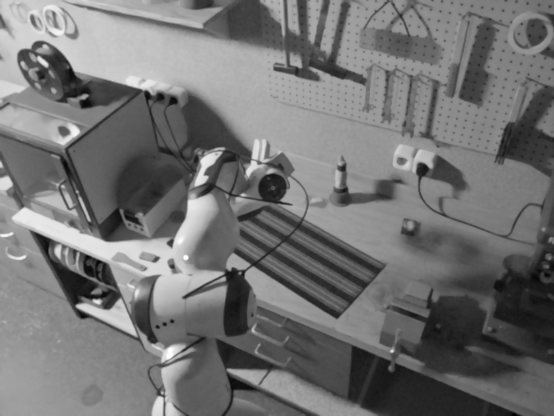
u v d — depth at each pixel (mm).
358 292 1591
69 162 1724
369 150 1827
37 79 1797
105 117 1806
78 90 1943
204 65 1939
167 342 894
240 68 1866
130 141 1959
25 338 2583
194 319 870
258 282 1642
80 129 2269
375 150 1814
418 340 1344
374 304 1561
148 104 2137
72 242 2013
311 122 1871
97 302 2552
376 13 1465
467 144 1596
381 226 1792
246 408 1061
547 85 1370
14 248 2526
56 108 1861
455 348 1443
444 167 1723
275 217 1843
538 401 1324
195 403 901
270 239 1768
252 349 1902
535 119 1444
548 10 1255
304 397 2099
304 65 1694
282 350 1793
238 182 1218
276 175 1202
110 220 1993
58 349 2528
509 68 1388
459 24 1339
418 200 1838
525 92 1372
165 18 1565
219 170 1136
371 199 1892
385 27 1479
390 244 1731
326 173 1968
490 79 1432
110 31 2061
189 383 865
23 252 2502
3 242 2546
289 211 1862
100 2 1659
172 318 875
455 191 1765
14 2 2193
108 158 1880
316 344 1654
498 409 2027
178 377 862
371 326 1507
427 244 1723
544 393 1338
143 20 1940
